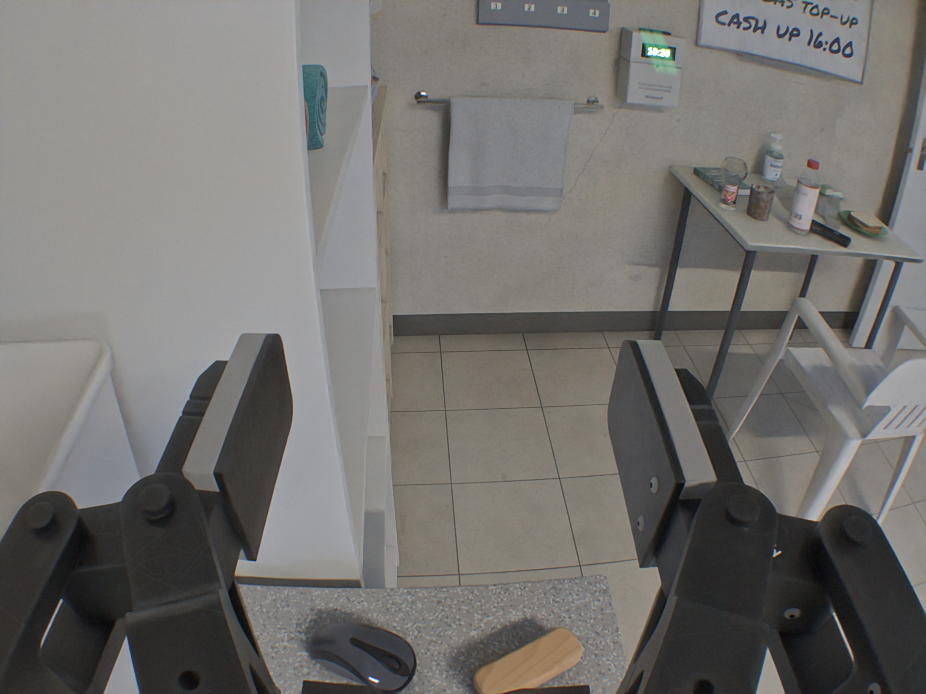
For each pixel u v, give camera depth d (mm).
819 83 1868
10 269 352
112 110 301
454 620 523
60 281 364
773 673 1270
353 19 802
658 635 62
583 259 2296
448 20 1738
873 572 65
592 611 530
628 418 108
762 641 54
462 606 536
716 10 1707
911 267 2196
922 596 1372
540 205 2047
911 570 1462
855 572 65
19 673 52
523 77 1869
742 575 67
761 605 63
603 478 1863
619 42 1800
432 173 2057
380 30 1742
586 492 1818
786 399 2166
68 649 72
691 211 2194
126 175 327
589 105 1854
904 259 1620
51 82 281
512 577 1572
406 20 1729
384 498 1158
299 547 549
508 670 449
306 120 504
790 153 2050
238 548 90
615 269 2331
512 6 1692
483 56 1819
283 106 315
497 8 1693
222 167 333
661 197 2155
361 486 717
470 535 1687
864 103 1905
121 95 296
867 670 55
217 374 105
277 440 110
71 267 359
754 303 2468
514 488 1831
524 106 1838
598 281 2359
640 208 2179
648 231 2238
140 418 443
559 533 1693
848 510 74
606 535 1684
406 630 513
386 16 1715
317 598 536
